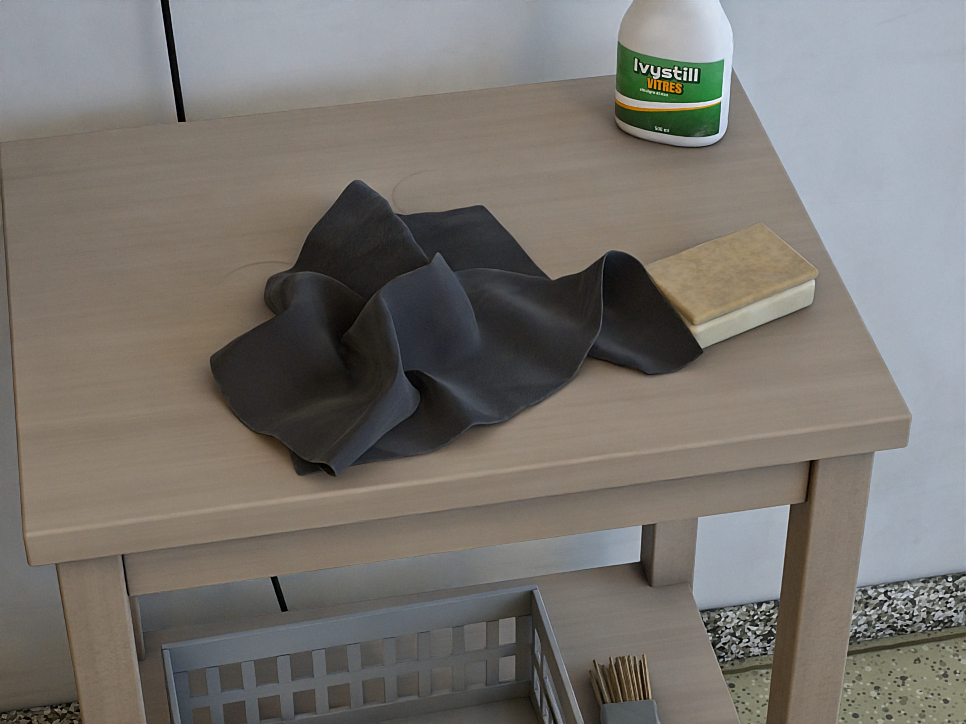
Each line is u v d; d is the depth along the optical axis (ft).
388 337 4.683
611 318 5.004
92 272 5.149
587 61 6.008
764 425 4.747
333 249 5.117
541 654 6.070
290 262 5.175
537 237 5.243
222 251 5.207
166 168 5.456
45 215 5.314
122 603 4.739
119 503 4.574
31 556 4.544
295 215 5.311
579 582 6.712
